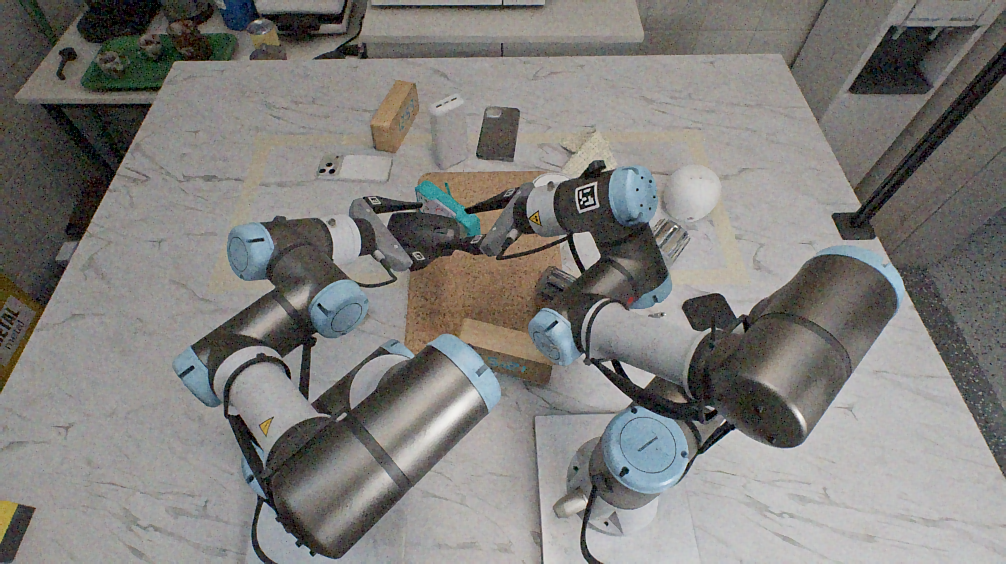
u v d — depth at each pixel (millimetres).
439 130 984
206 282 928
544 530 694
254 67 1268
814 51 1796
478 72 1256
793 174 1070
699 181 933
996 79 709
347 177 1055
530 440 774
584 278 561
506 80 1239
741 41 1890
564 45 1363
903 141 1882
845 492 734
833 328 376
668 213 1014
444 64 1273
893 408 800
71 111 1984
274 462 382
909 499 729
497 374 832
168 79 1243
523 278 927
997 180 1612
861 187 2099
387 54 1385
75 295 913
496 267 940
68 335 870
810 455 762
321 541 341
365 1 1685
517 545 698
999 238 2098
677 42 1893
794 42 1893
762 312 458
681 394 592
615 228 550
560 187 585
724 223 1000
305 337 533
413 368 399
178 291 917
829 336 374
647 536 690
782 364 361
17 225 1761
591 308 512
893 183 878
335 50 1485
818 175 1069
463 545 698
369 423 372
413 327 874
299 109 1183
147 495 733
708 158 1096
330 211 1017
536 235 980
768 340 379
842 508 723
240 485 740
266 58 1400
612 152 1106
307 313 521
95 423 789
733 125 1152
